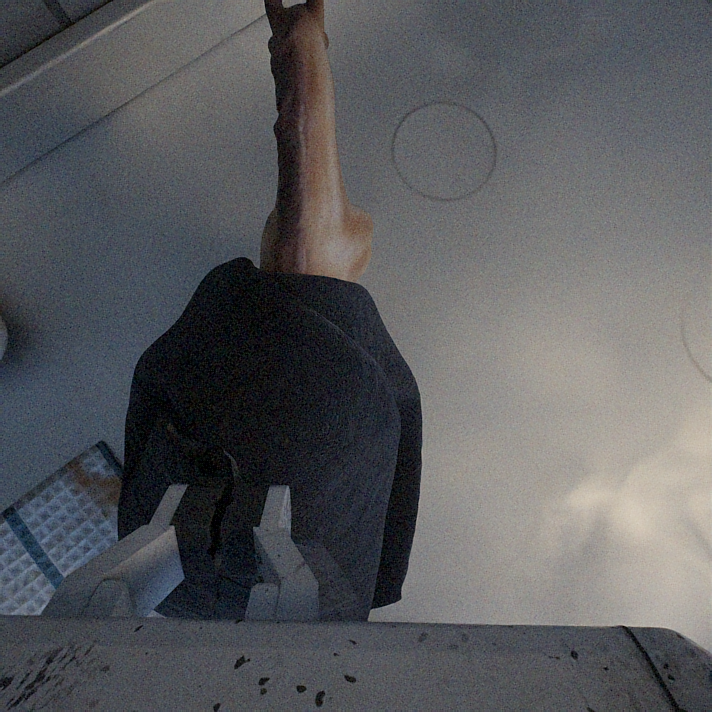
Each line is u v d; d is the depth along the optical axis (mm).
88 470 276
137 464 240
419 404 271
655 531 288
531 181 309
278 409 154
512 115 314
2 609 266
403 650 82
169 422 169
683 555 287
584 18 324
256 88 309
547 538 285
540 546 284
